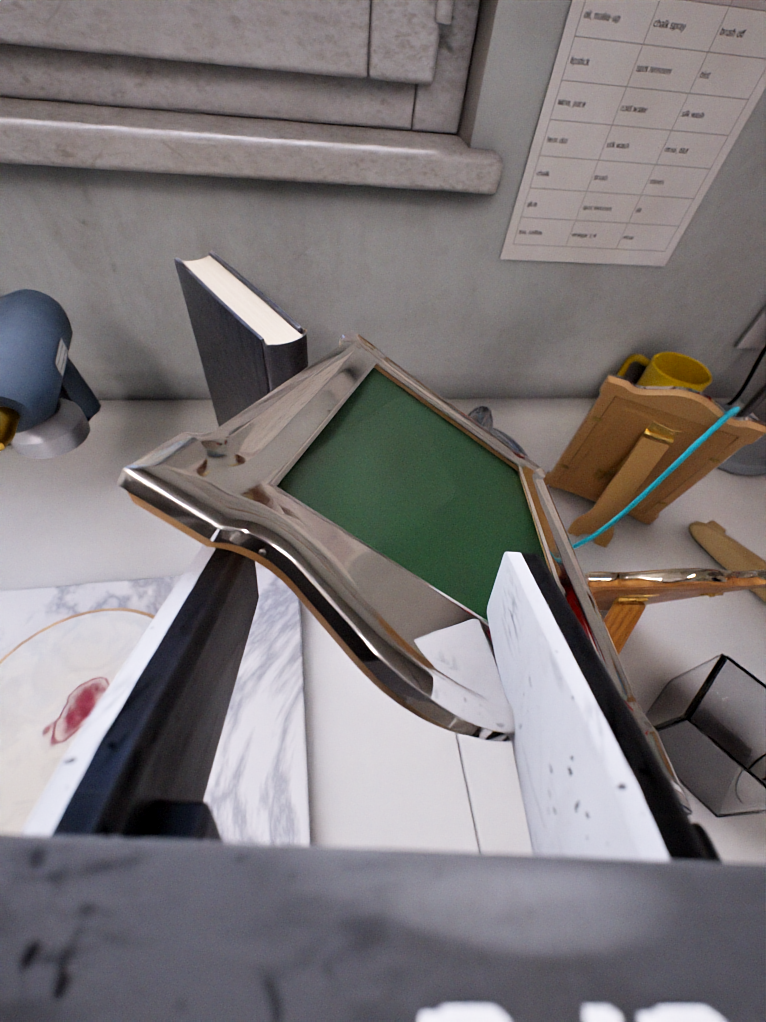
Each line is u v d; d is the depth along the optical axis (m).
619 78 0.400
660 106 0.420
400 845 0.328
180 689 0.061
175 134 0.377
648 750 0.057
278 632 0.400
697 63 0.398
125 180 0.419
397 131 0.446
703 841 0.056
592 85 0.402
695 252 0.538
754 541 0.543
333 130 0.427
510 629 0.091
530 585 0.086
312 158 0.399
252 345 0.324
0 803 0.298
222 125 0.404
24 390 0.338
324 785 0.347
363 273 0.512
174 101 0.413
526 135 0.428
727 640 0.456
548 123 0.420
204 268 0.373
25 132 0.363
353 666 0.407
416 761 0.363
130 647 0.369
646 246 0.523
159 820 0.053
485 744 0.375
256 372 0.343
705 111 0.427
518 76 0.393
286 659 0.386
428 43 0.386
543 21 0.368
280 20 0.366
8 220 0.434
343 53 0.385
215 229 0.460
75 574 0.440
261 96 0.417
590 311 0.585
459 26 0.396
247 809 0.317
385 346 0.591
